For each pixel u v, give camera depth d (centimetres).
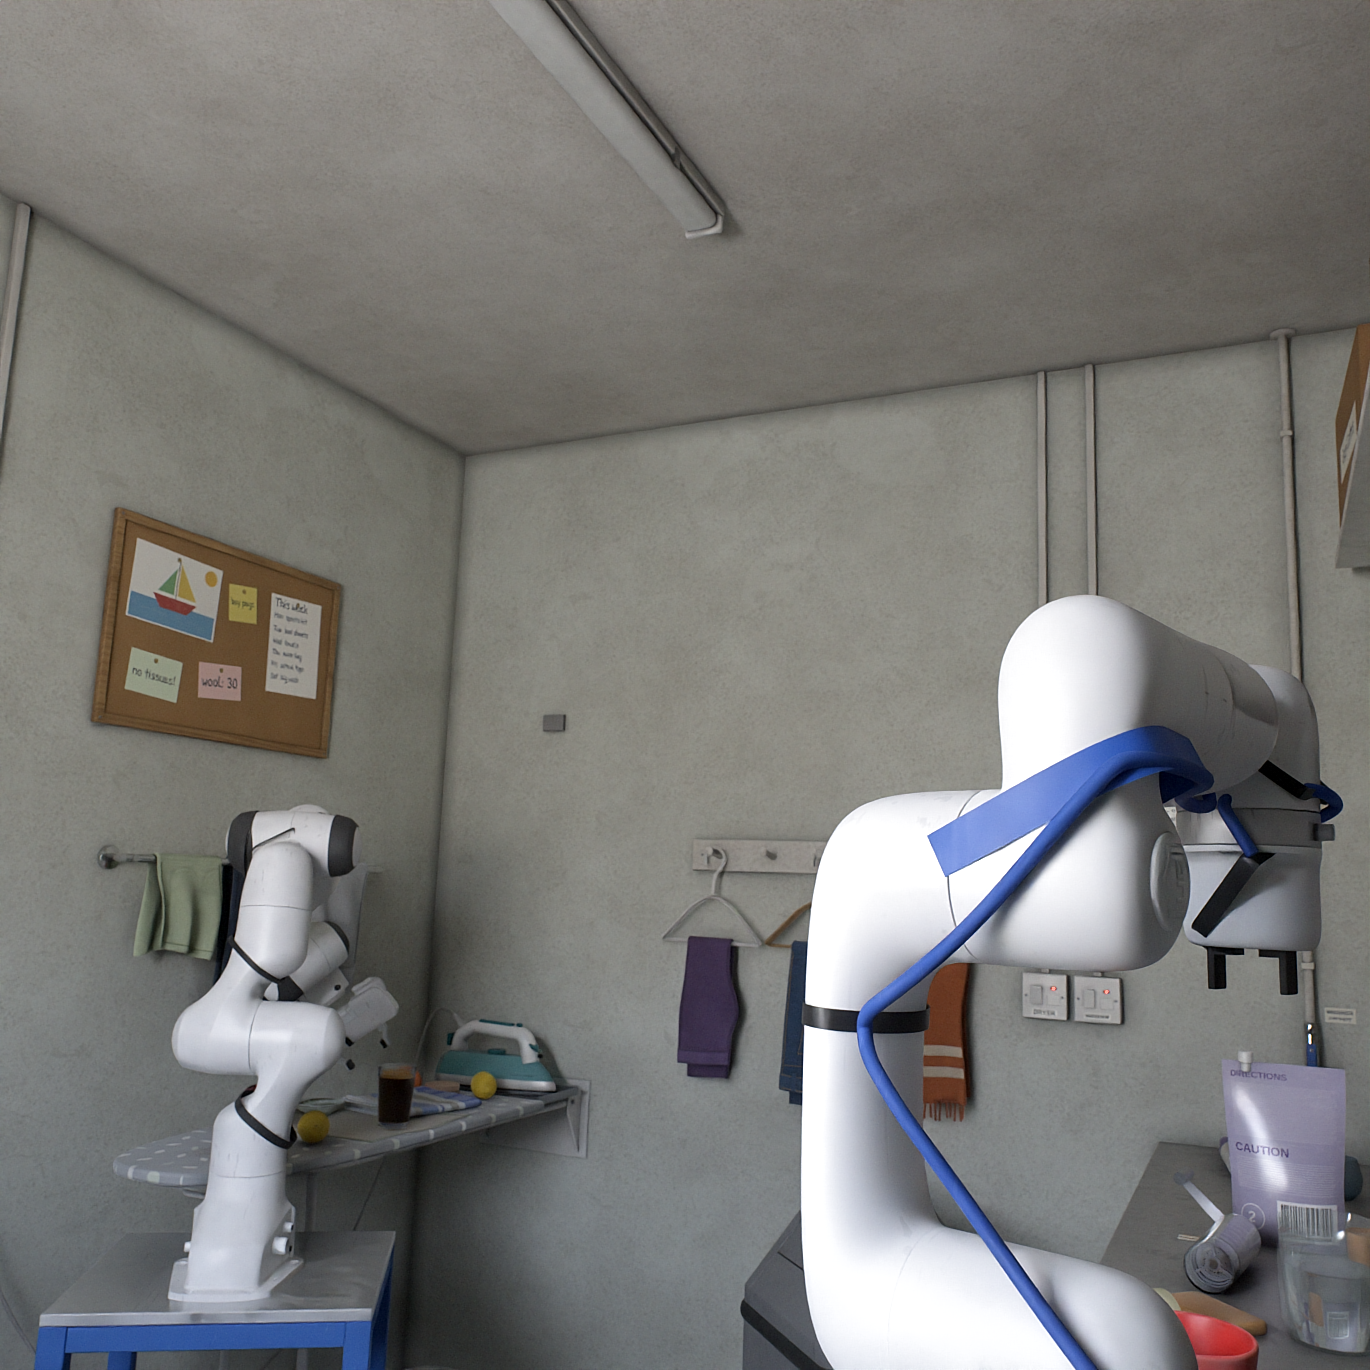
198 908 230.1
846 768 266.7
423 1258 293.3
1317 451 235.7
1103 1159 232.4
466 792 309.1
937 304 233.1
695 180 191.6
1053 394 259.8
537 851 297.4
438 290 235.0
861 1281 53.8
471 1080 272.6
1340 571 230.7
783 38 162.2
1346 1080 217.4
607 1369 268.8
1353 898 221.4
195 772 240.4
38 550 211.1
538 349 259.3
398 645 298.1
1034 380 262.1
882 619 268.5
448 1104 242.8
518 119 181.5
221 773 246.3
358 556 285.9
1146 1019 233.0
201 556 242.4
